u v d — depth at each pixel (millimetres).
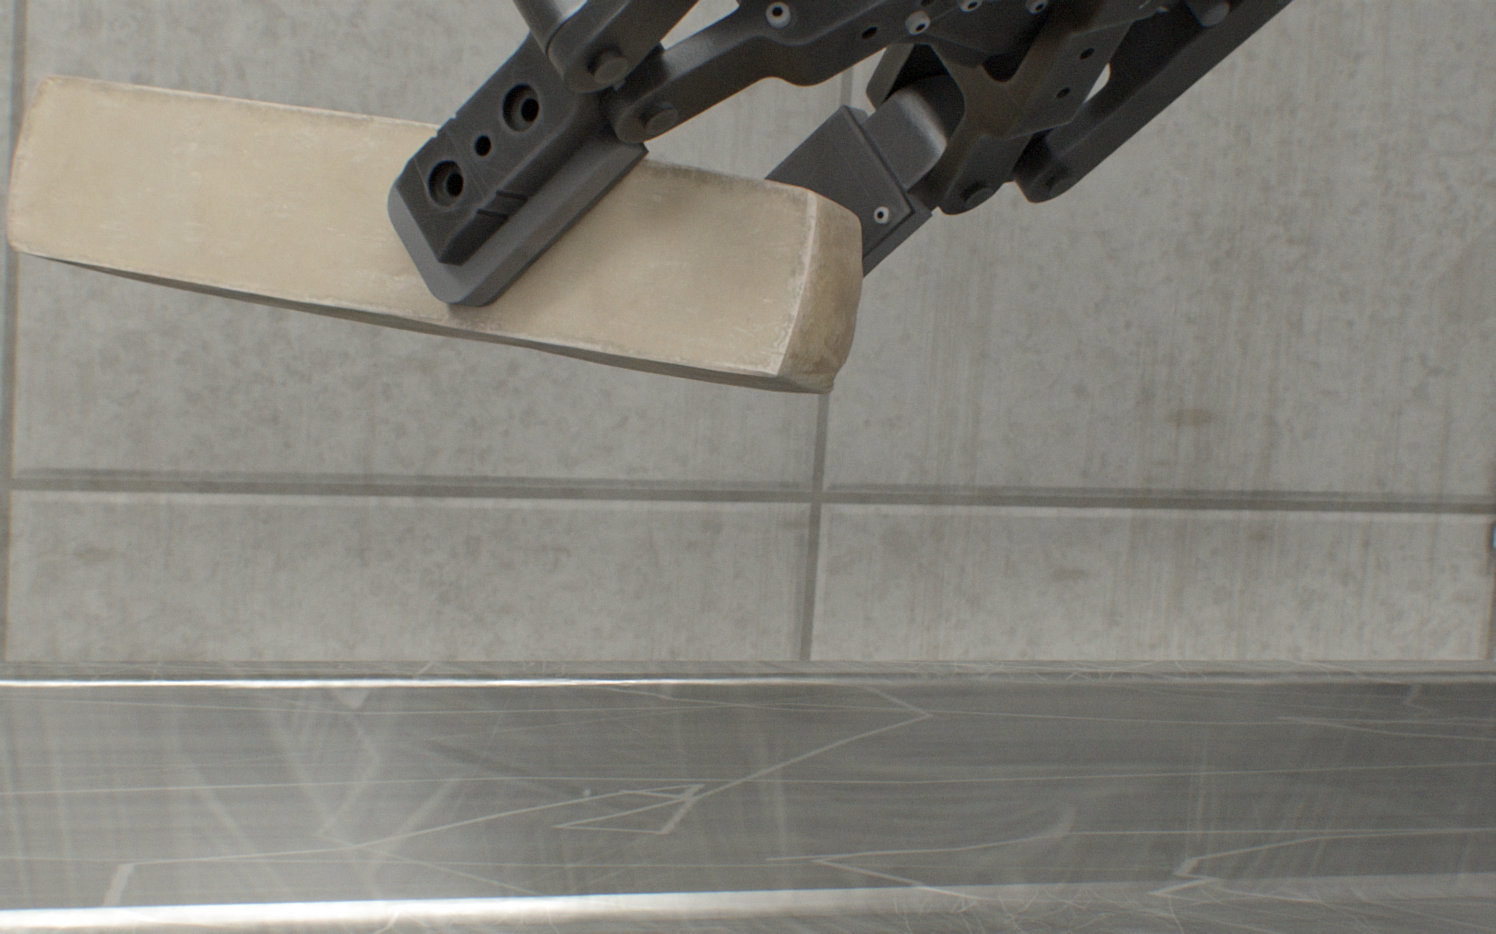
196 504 720
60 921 697
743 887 749
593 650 756
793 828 750
